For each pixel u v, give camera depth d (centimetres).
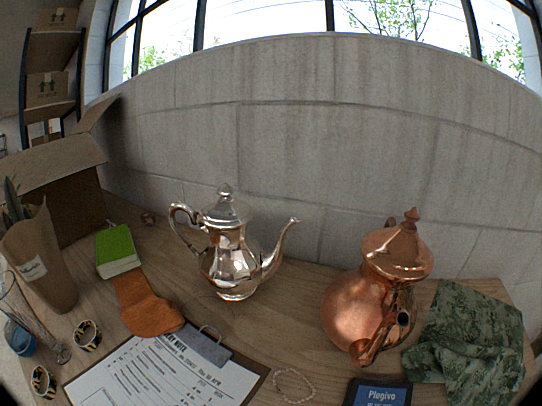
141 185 63.2
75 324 16.9
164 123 48.7
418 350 16.8
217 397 14.0
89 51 63.2
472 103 20.0
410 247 16.2
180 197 55.1
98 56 70.5
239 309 30.6
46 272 15.6
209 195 49.8
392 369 15.7
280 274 39.8
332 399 13.6
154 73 45.0
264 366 19.7
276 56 32.4
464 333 15.1
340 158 34.3
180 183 53.1
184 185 52.6
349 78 29.0
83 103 73.6
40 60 51.1
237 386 16.2
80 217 42.0
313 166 36.9
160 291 32.0
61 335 12.7
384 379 14.6
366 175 33.3
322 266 41.8
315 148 35.6
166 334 22.7
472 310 18.6
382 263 16.8
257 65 34.4
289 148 37.6
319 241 41.5
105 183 81.0
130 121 55.5
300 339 24.6
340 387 15.3
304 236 42.6
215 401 13.3
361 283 20.1
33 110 45.9
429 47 20.5
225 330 26.0
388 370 15.8
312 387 15.8
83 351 12.9
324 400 13.7
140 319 23.8
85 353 12.8
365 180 33.7
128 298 27.8
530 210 15.2
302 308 30.9
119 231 43.6
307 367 19.5
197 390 14.5
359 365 12.9
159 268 38.4
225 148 43.3
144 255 41.7
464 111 21.4
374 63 26.3
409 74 24.3
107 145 68.4
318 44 28.8
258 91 36.1
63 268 20.8
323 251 41.9
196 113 43.4
